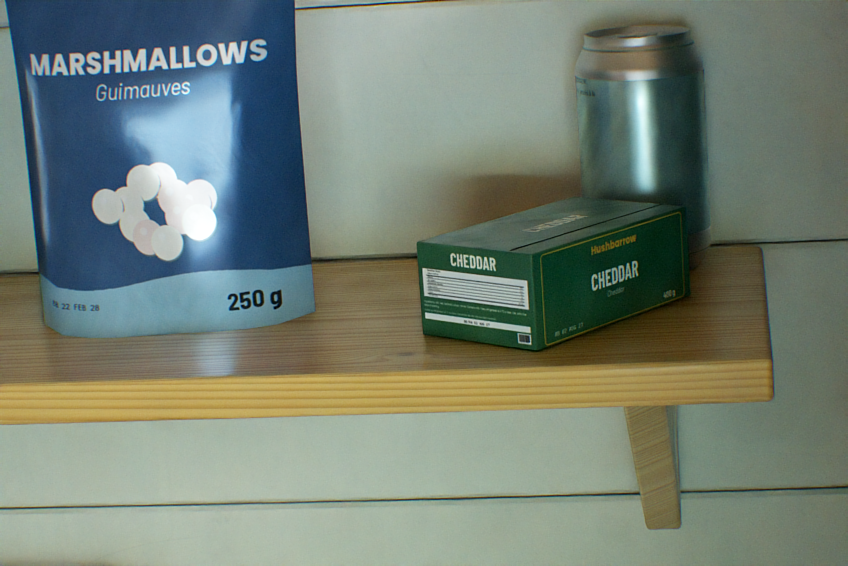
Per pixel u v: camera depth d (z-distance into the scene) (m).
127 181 1.057
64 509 1.274
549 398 0.967
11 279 1.230
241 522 1.260
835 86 1.159
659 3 1.161
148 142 1.052
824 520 1.215
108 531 1.272
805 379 1.198
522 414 1.223
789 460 1.209
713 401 0.958
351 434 1.239
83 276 1.076
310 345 1.032
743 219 1.182
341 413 0.982
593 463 1.224
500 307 0.999
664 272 1.057
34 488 1.272
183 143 1.054
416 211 1.204
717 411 1.208
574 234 1.017
